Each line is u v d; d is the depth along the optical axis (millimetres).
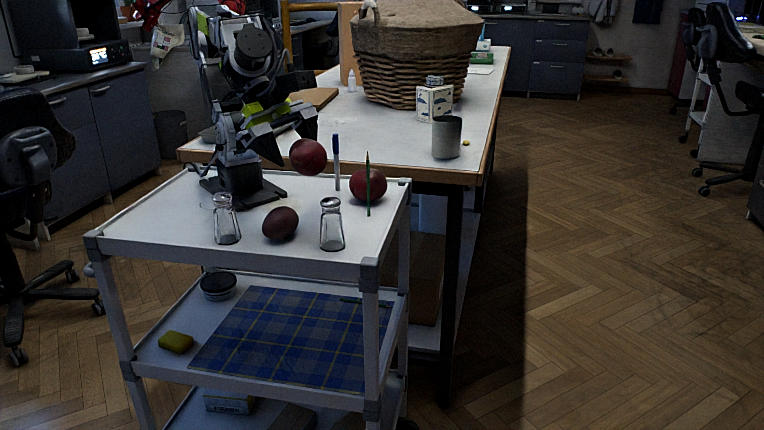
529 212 3112
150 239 1001
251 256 936
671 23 5644
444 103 1719
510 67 5681
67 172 2898
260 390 1078
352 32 1901
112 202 3296
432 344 1715
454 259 1483
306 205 1137
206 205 1143
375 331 948
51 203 2811
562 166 3822
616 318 2163
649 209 3133
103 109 3113
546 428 1648
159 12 3776
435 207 2301
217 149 1111
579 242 2767
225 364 1133
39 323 2165
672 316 2166
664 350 1973
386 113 1844
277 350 1174
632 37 5807
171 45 4021
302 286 1413
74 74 3052
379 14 1735
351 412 1282
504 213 3103
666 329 2088
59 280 2473
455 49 1805
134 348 1170
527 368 1902
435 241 1957
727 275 2446
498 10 6056
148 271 2546
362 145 1515
